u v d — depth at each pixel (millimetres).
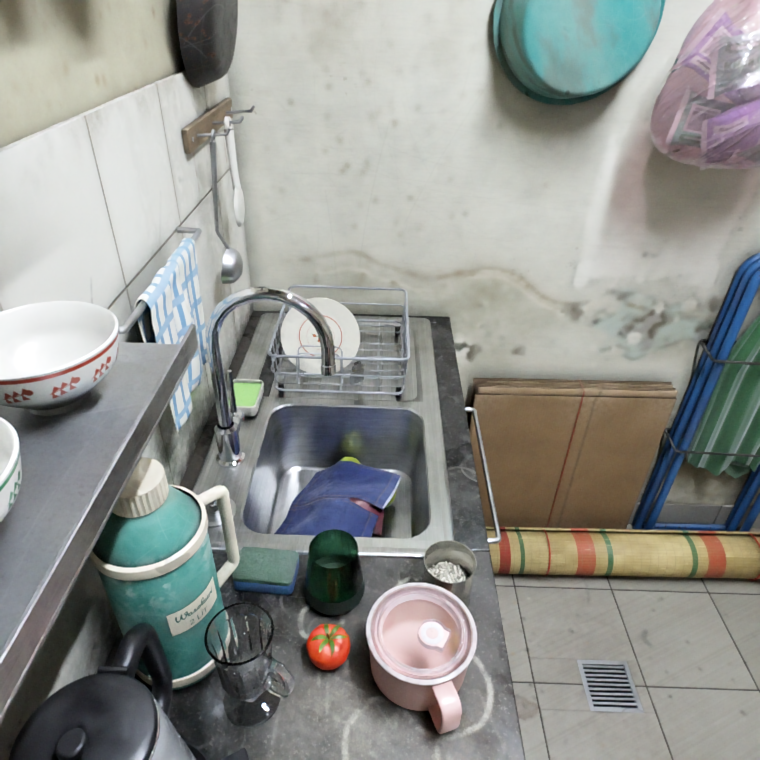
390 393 1257
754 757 1434
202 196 1120
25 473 403
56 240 625
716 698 1551
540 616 1740
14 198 552
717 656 1649
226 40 1025
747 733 1480
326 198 1425
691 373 1690
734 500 1977
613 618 1740
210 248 1183
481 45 1234
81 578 702
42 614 303
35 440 431
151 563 614
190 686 751
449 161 1369
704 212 1424
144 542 611
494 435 1729
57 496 386
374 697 745
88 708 511
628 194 1404
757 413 1695
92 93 711
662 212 1427
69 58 657
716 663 1632
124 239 789
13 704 575
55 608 315
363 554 926
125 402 472
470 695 750
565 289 1549
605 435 1727
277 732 708
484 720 725
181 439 1044
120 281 781
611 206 1421
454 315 1600
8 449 359
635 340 1632
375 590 875
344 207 1437
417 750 695
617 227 1450
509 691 755
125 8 792
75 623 691
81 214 675
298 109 1313
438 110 1307
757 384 1610
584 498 1876
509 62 1222
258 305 1595
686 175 1376
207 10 923
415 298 1573
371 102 1301
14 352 478
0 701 271
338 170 1387
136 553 610
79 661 703
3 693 273
